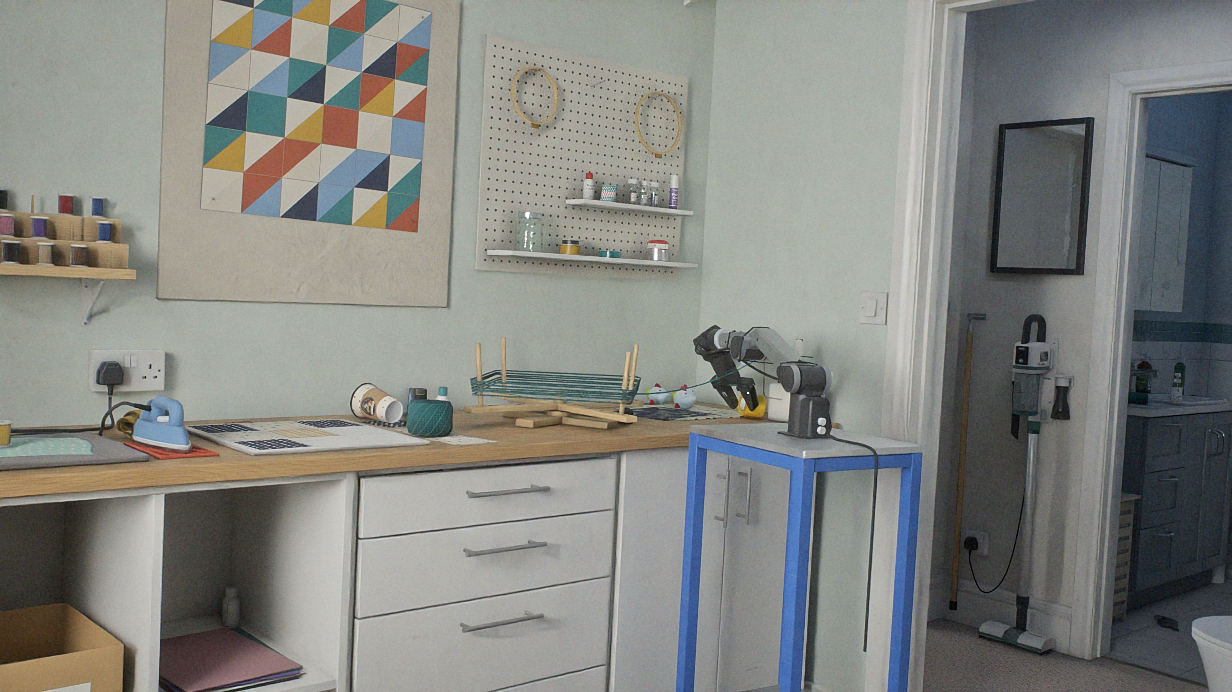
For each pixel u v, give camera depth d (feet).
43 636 6.950
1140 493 15.086
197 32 7.931
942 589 14.603
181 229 7.952
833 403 10.175
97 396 7.707
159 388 7.860
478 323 9.704
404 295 9.157
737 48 11.089
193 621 8.042
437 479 7.430
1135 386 17.921
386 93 8.922
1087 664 13.035
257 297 8.350
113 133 7.659
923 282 9.569
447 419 7.884
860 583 9.937
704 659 9.217
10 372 7.344
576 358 10.439
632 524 8.591
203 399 8.187
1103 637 13.295
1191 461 16.075
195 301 8.101
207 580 8.183
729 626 9.388
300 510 7.447
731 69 11.147
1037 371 13.236
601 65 10.315
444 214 9.351
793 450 7.457
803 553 7.426
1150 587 15.862
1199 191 19.051
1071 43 13.454
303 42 8.443
